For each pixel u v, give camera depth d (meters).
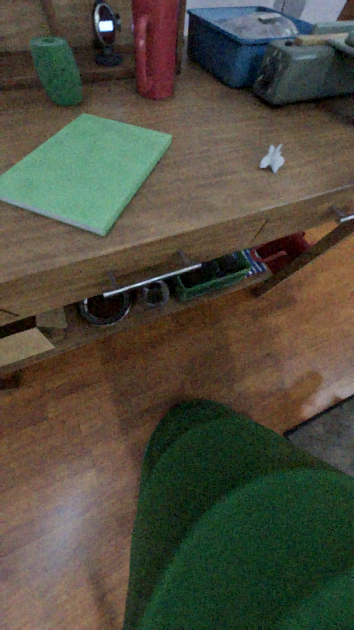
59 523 0.618
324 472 0.244
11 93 0.319
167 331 0.915
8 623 0.529
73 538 0.604
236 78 0.341
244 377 0.834
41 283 0.184
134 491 0.658
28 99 0.311
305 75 0.290
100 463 0.688
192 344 0.891
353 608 0.118
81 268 0.186
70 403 0.769
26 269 0.166
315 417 0.771
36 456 0.692
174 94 0.338
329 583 0.130
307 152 0.266
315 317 0.972
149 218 0.198
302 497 0.206
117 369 0.832
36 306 0.268
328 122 0.309
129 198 0.206
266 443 0.347
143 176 0.219
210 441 0.393
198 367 0.846
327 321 0.964
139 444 0.717
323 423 0.759
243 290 1.030
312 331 0.938
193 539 0.211
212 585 0.165
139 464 0.691
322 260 1.140
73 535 0.607
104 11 0.304
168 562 0.209
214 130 0.285
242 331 0.927
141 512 0.390
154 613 0.186
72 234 0.185
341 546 0.152
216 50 0.352
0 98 0.310
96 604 0.548
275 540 0.170
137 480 0.671
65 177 0.208
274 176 0.238
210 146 0.265
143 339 0.894
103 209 0.188
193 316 0.953
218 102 0.329
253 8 0.413
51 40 0.265
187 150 0.259
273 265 0.987
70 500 0.643
